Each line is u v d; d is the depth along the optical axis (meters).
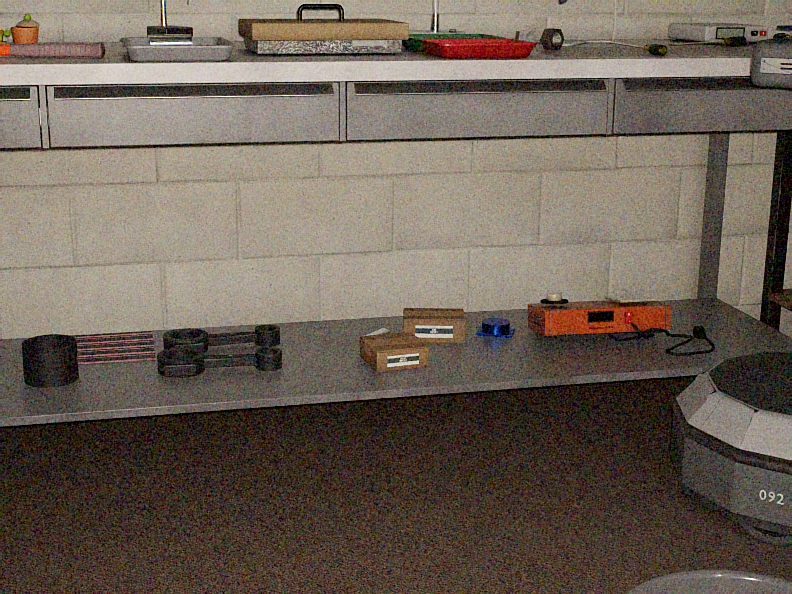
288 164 3.027
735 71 2.485
